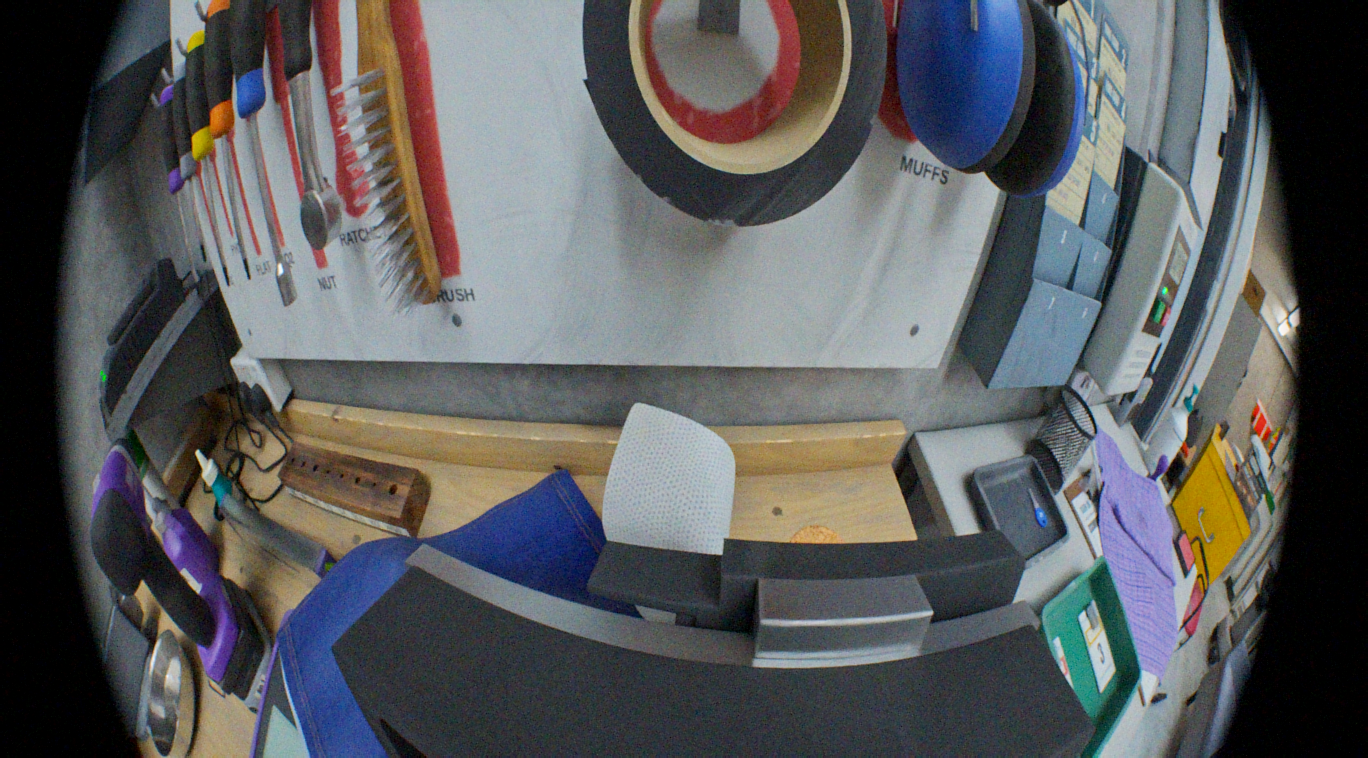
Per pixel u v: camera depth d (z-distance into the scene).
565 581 0.280
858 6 0.094
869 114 0.113
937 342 0.269
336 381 0.319
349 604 0.182
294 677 0.120
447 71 0.155
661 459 0.141
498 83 0.164
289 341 0.240
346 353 0.254
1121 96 0.120
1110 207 0.177
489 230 0.210
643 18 0.116
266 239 0.179
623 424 0.358
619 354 0.266
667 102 0.178
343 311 0.230
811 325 0.258
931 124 0.127
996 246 0.250
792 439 0.345
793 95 0.149
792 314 0.252
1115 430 0.363
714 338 0.262
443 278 0.225
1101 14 0.095
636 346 0.263
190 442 0.221
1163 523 0.184
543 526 0.317
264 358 0.267
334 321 0.235
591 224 0.214
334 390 0.327
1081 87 0.079
